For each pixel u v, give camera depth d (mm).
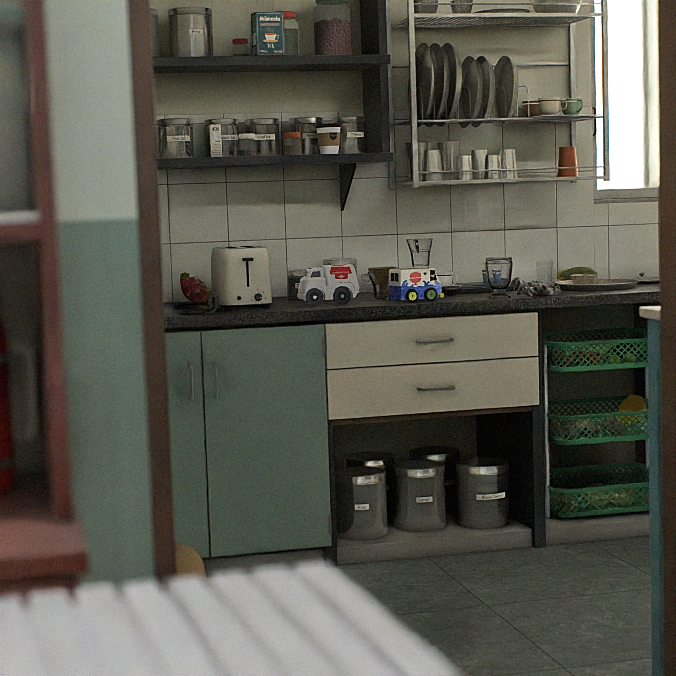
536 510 4634
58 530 1434
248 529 4393
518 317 4536
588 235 5190
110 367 1774
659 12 2561
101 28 1734
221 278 4441
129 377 1781
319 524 4445
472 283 5034
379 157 4721
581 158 5156
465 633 3782
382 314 4418
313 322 4451
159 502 2352
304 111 4909
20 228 1431
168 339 4281
